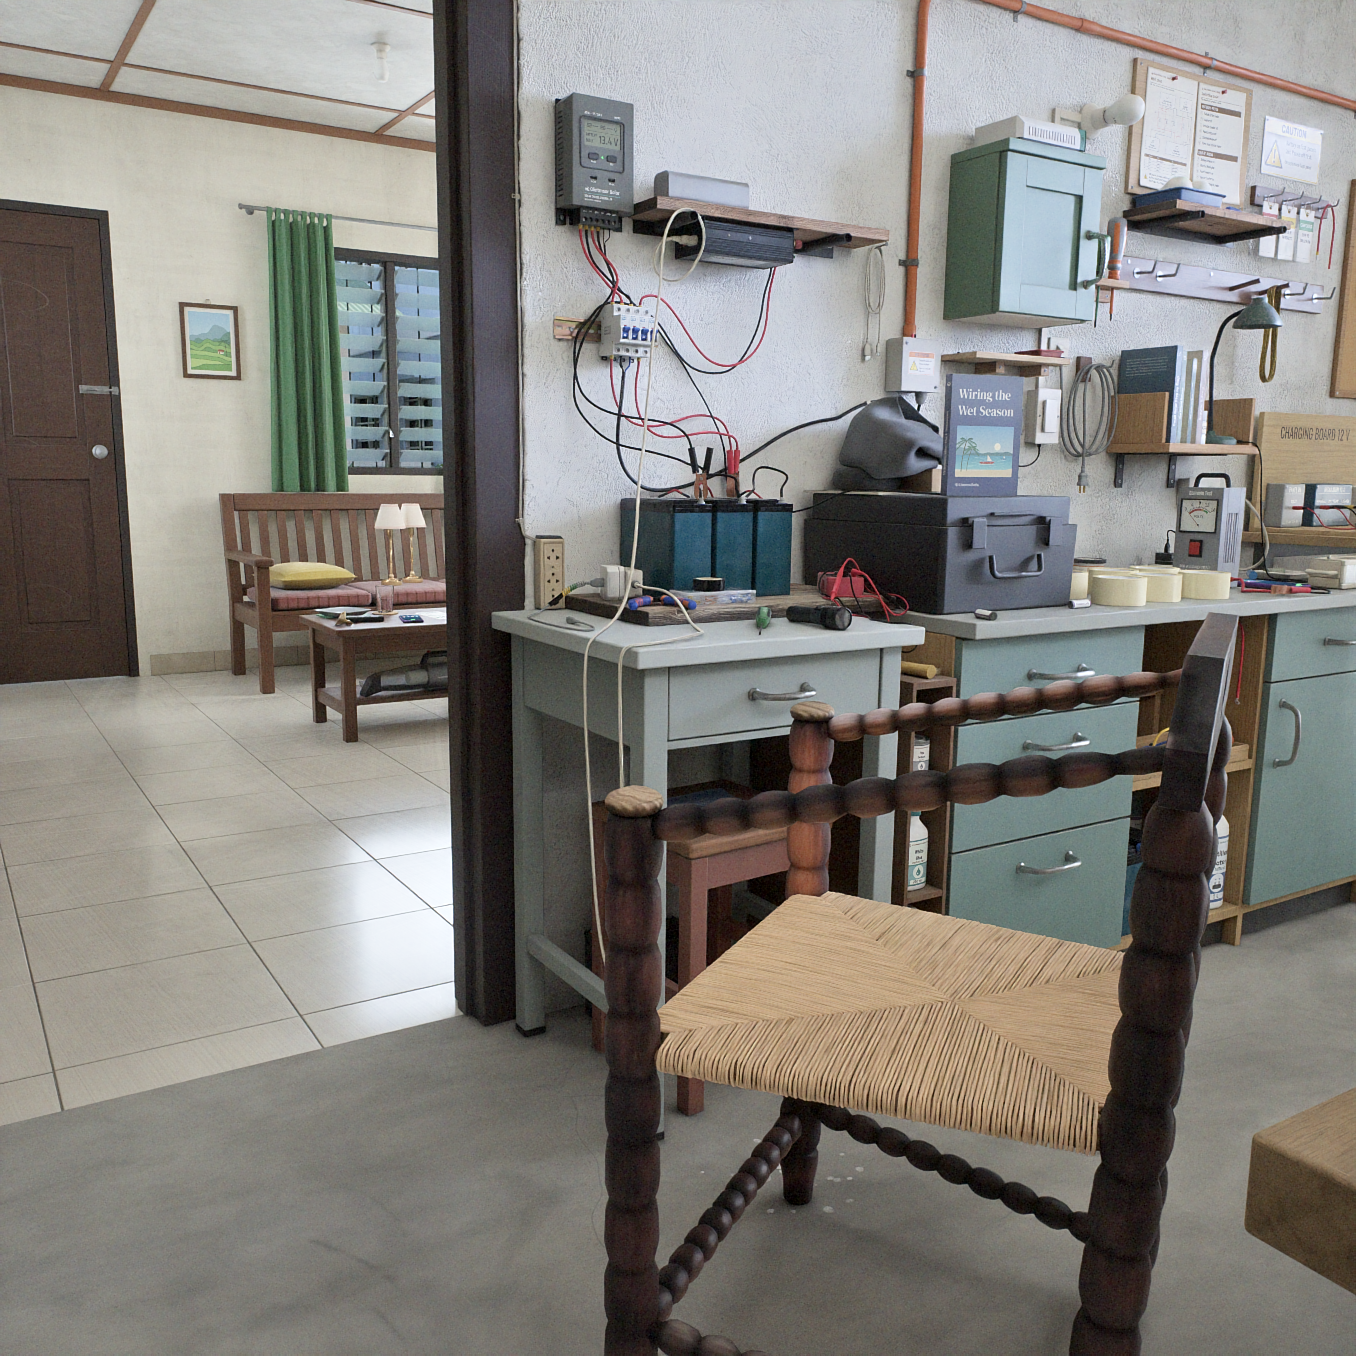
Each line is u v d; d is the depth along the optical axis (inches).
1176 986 37.68
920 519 82.44
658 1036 45.44
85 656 220.85
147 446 221.04
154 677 225.30
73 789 147.13
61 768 157.19
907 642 74.46
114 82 204.56
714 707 68.85
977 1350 54.61
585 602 80.44
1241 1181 67.93
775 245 83.65
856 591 83.29
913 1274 59.72
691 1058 44.78
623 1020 44.90
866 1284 58.95
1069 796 86.57
